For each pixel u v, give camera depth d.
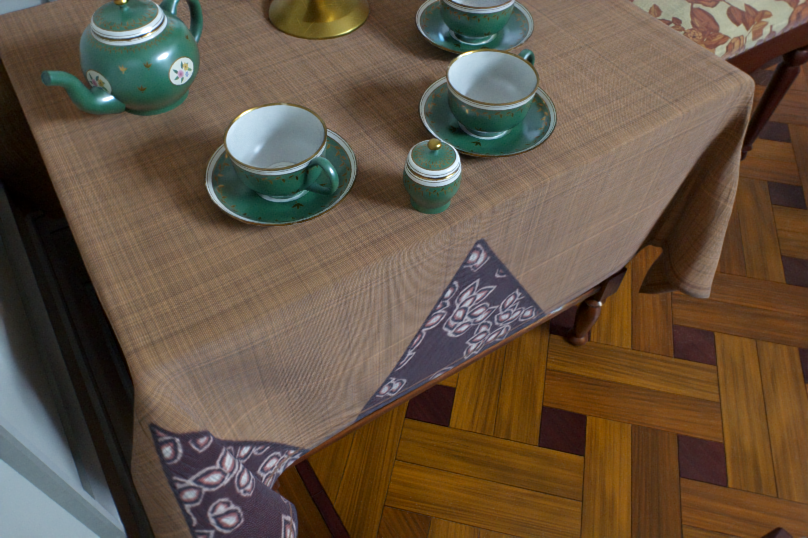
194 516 0.578
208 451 0.549
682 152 0.758
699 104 0.700
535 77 0.629
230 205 0.579
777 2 1.093
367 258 0.559
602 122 0.680
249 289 0.538
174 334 0.508
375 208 0.598
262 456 0.692
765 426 1.093
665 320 1.226
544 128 0.650
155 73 0.625
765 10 1.078
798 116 1.616
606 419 1.097
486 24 0.721
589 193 0.697
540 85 0.719
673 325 1.219
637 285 1.277
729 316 1.234
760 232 1.370
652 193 0.793
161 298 0.531
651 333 1.207
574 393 1.127
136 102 0.642
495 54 0.654
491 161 0.640
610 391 1.131
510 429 1.084
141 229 0.578
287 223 0.556
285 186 0.559
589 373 1.152
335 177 0.549
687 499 1.014
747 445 1.072
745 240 1.355
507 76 0.665
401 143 0.655
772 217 1.398
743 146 1.469
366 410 0.780
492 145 0.645
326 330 0.587
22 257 0.801
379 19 0.798
